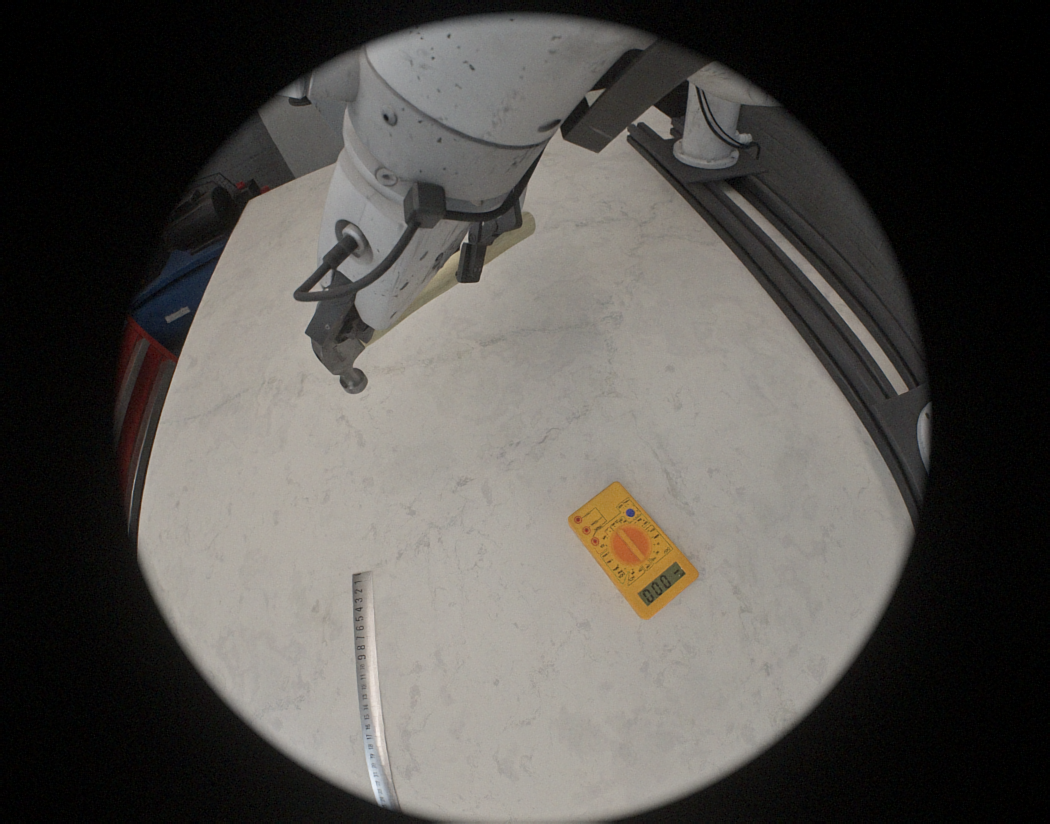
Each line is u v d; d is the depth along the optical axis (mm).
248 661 360
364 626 365
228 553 430
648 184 663
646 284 534
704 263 539
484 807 270
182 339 1608
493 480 424
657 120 802
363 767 297
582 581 358
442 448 455
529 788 276
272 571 410
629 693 304
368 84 91
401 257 143
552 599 354
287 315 642
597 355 486
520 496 410
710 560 347
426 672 337
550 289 560
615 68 1434
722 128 533
